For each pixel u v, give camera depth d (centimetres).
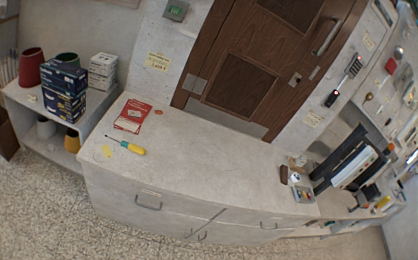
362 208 114.2
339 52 62.2
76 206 82.2
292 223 77.3
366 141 84.8
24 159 77.1
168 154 64.8
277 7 53.9
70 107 55.6
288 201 72.3
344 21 52.1
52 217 67.8
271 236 88.9
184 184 58.4
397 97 72.7
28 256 40.8
